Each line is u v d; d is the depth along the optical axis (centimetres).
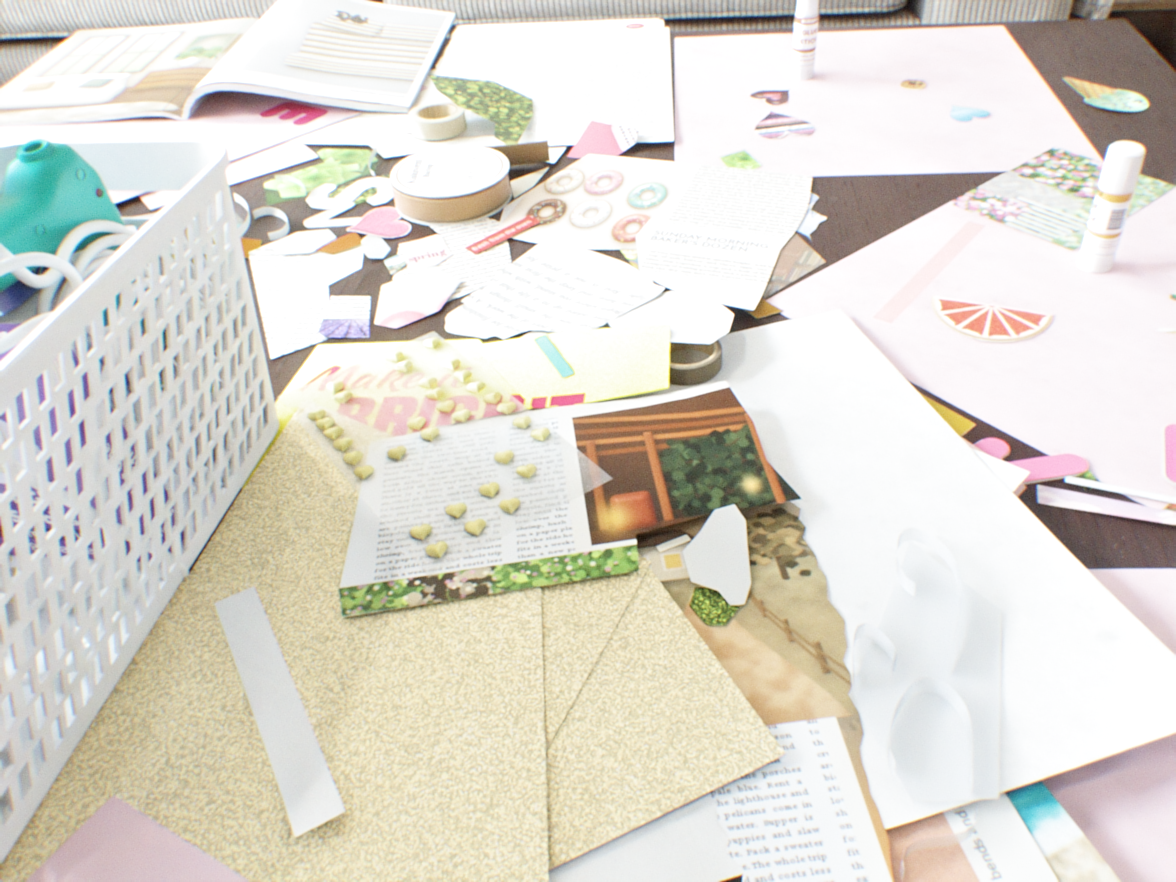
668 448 50.2
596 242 68.9
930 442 50.1
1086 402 53.0
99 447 39.3
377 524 48.0
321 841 35.5
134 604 45.2
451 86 87.5
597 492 48.2
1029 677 38.7
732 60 93.6
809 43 87.0
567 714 38.9
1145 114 79.8
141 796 37.8
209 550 48.1
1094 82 85.1
